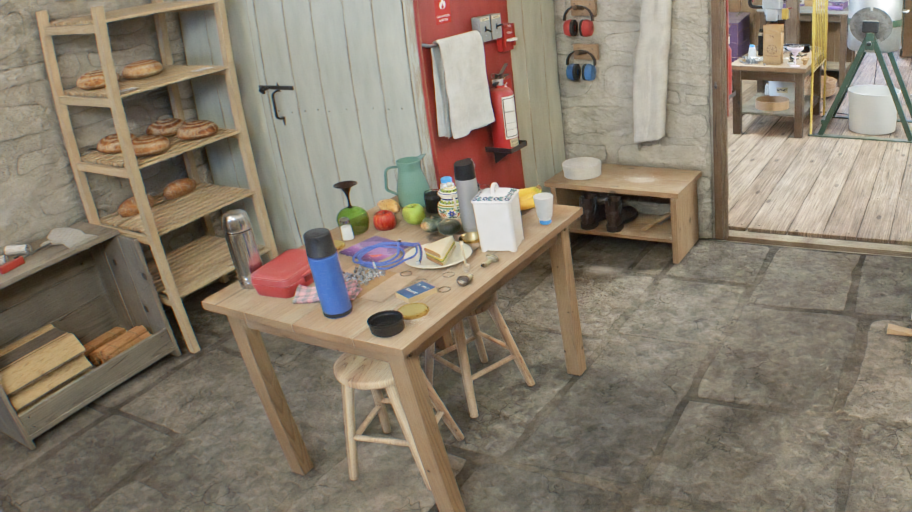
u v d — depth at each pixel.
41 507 1.725
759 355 2.939
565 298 2.645
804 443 2.408
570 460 2.296
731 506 2.112
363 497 2.046
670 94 3.789
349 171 3.049
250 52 2.963
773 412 2.579
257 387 1.978
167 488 1.945
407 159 2.567
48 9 2.355
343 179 3.074
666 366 2.856
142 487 1.921
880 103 5.880
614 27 3.734
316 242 1.721
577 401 2.615
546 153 3.839
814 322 3.189
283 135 3.073
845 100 7.125
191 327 2.708
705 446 2.388
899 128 6.185
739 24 7.752
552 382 2.728
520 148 3.296
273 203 3.246
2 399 1.882
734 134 5.988
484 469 2.228
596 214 3.838
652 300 3.371
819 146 5.682
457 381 2.702
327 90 2.925
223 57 2.826
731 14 8.037
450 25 2.907
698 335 3.083
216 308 1.827
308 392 2.555
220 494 1.962
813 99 6.396
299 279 1.994
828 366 2.862
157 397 2.404
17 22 2.221
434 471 1.899
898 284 3.527
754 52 6.091
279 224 3.286
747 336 3.080
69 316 2.494
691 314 3.251
